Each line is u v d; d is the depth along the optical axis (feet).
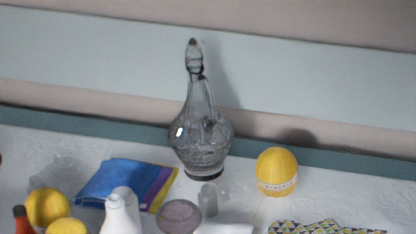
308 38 7.451
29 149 7.799
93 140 7.906
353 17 7.271
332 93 7.667
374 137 7.897
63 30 7.773
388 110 7.667
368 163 7.768
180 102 8.042
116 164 7.521
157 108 8.123
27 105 8.360
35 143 7.859
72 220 6.633
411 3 7.115
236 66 7.679
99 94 8.146
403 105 7.613
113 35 7.715
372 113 7.712
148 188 7.332
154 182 7.392
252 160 7.760
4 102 8.387
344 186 7.546
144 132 8.003
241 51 7.586
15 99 8.345
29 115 8.141
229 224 6.912
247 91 7.804
